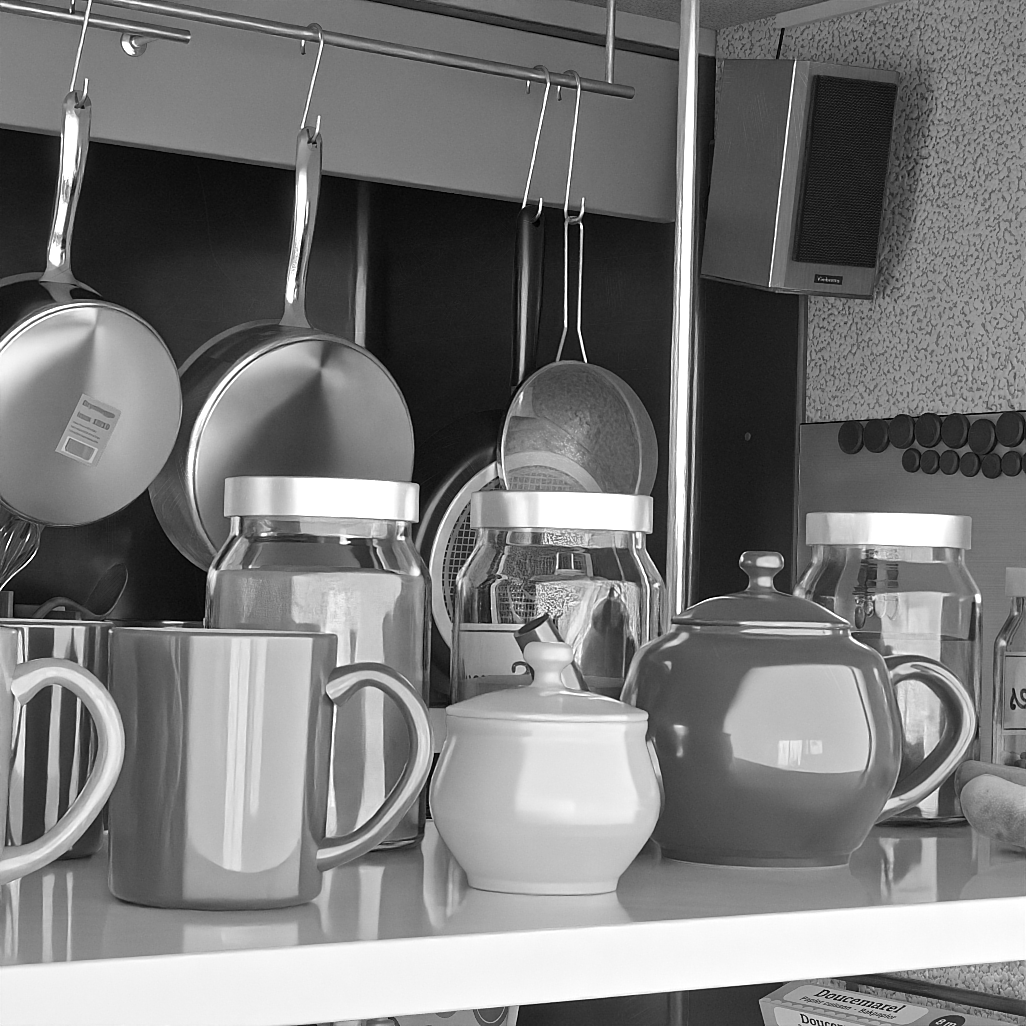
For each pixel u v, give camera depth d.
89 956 0.756
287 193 3.070
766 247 2.382
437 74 2.484
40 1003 0.738
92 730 1.026
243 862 0.869
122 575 2.634
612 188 2.612
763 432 2.559
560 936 0.851
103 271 2.922
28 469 2.057
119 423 2.092
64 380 2.053
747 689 1.047
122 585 2.614
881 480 2.420
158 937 0.801
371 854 1.077
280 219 3.064
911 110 2.421
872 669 1.071
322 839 0.898
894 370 2.425
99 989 0.750
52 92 2.238
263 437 2.179
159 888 0.870
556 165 2.570
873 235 2.382
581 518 1.152
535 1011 2.809
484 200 2.954
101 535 2.917
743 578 2.574
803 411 2.521
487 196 2.535
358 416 2.231
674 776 1.056
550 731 0.935
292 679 0.877
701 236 2.642
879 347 2.442
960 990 2.277
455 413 2.983
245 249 3.034
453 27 2.496
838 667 1.057
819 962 0.921
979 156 2.348
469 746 0.947
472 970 0.830
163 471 2.182
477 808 0.937
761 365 2.566
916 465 2.375
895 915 0.944
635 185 2.631
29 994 0.736
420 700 0.898
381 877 0.990
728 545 2.595
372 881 0.975
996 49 2.336
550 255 2.846
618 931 0.866
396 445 2.260
